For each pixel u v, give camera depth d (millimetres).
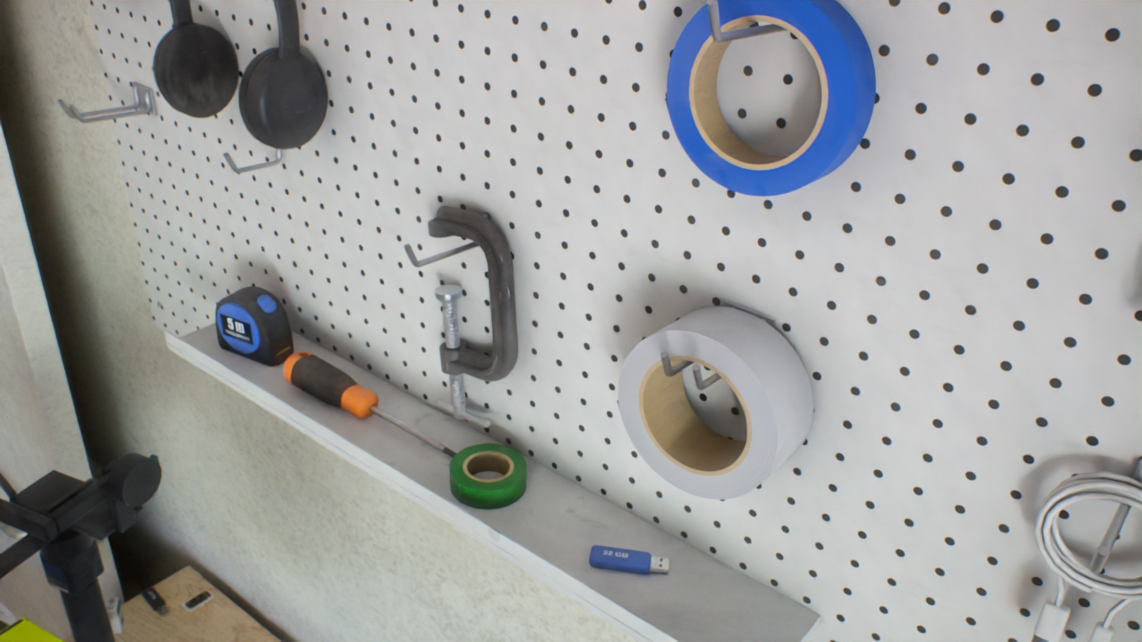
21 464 1362
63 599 1123
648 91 601
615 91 617
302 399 878
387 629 1149
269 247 954
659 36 581
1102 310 477
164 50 817
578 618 895
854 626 655
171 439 1356
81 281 1352
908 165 513
